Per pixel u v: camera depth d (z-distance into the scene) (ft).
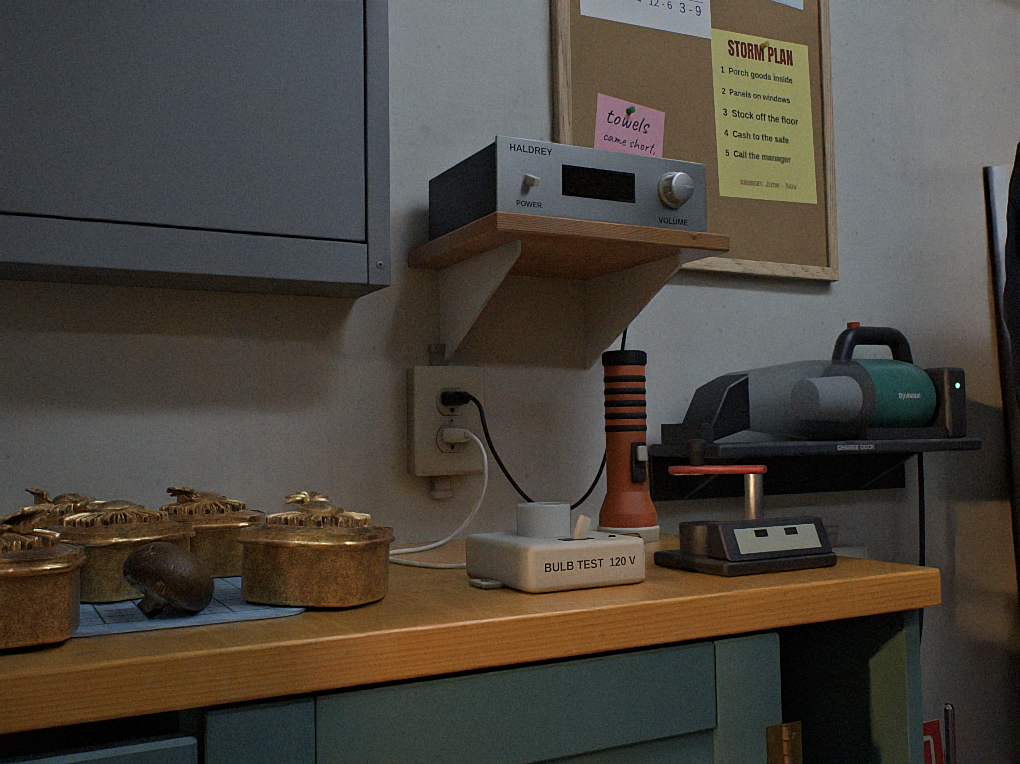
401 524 3.490
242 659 1.767
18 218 2.686
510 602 2.191
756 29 4.361
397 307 3.532
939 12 4.999
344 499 3.399
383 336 3.501
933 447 4.142
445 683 1.960
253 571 2.144
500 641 2.007
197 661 1.731
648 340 4.036
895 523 4.635
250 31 3.017
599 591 2.326
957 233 4.962
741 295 4.280
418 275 3.578
